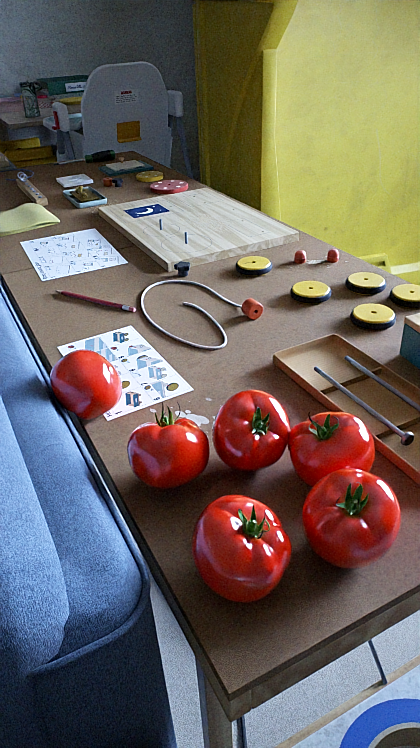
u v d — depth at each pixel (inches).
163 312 36.08
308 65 57.94
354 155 64.76
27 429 22.70
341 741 14.77
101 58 146.71
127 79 85.43
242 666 16.56
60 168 70.90
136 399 28.10
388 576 18.93
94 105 85.65
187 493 22.55
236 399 22.43
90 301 37.85
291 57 57.05
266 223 47.72
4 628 14.16
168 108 95.67
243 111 63.48
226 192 75.37
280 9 49.96
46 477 20.34
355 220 69.44
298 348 30.80
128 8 144.20
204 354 31.51
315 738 14.86
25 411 23.67
